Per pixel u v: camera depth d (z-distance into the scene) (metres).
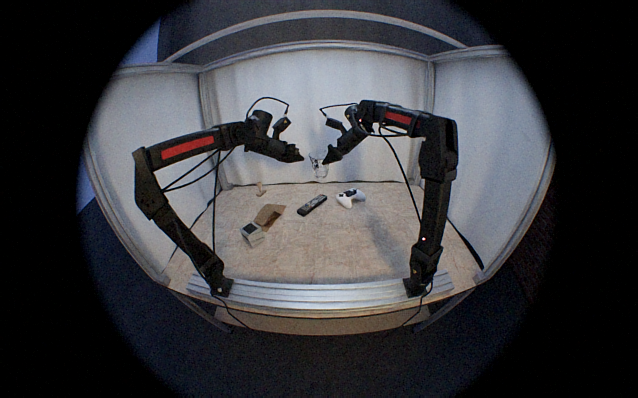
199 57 0.682
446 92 0.593
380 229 0.701
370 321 0.761
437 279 0.421
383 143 0.936
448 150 0.258
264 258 0.594
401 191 0.960
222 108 0.806
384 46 0.568
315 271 0.545
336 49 0.643
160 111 0.457
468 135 0.518
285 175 1.074
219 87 0.731
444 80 0.572
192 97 0.656
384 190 0.975
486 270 0.378
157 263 0.464
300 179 1.075
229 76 0.704
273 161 1.015
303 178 1.074
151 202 0.202
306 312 0.412
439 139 0.233
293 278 0.523
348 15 0.323
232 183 1.070
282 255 0.607
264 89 0.770
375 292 0.424
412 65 0.650
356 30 0.630
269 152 0.452
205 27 0.540
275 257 0.599
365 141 0.939
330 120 0.504
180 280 0.468
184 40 0.561
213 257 0.359
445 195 0.282
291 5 0.527
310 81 0.743
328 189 1.005
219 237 0.683
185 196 0.713
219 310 0.798
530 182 0.224
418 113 0.270
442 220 0.303
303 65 0.697
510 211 0.328
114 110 0.207
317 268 0.556
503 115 0.293
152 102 0.391
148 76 0.310
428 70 0.610
